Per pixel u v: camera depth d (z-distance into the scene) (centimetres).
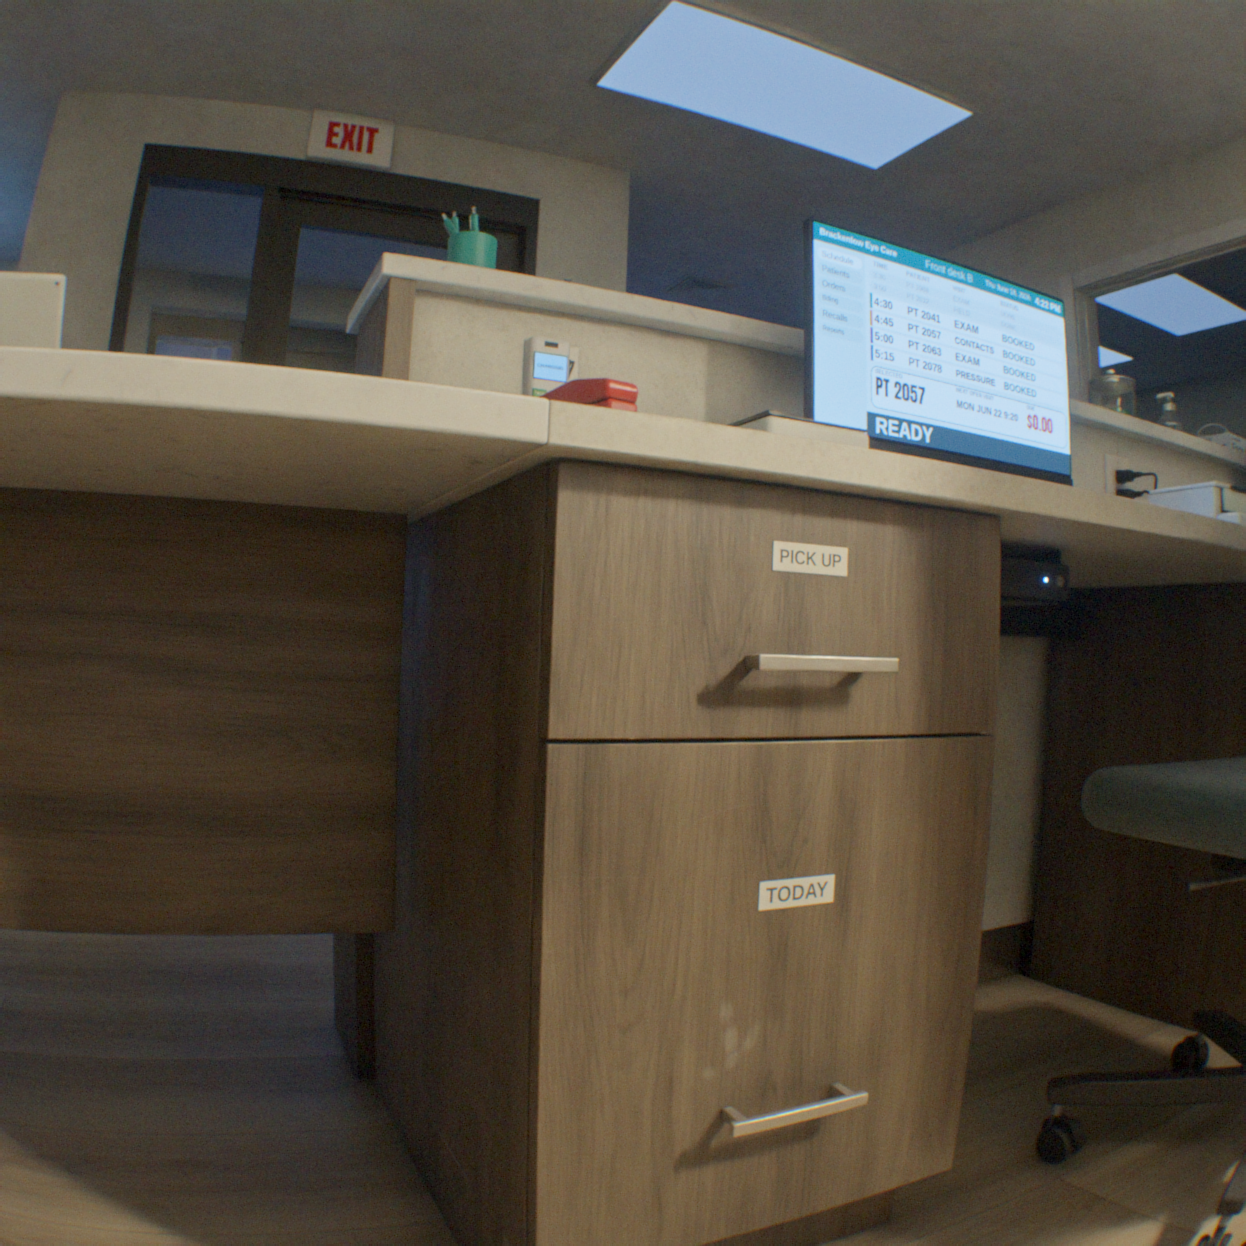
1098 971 152.2
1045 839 167.3
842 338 133.9
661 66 292.6
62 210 288.5
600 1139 67.2
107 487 85.3
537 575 69.3
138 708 89.6
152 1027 128.2
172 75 288.8
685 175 377.4
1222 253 299.2
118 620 89.0
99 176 293.6
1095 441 181.1
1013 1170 96.6
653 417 66.8
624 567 69.0
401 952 104.8
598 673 68.0
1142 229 329.0
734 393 146.5
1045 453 150.6
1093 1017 143.9
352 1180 94.1
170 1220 78.8
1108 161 323.7
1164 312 464.9
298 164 323.8
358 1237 82.6
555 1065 66.0
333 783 97.4
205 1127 100.9
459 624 87.3
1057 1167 95.7
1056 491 83.2
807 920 74.8
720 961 71.5
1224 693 135.0
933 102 299.3
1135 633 152.2
